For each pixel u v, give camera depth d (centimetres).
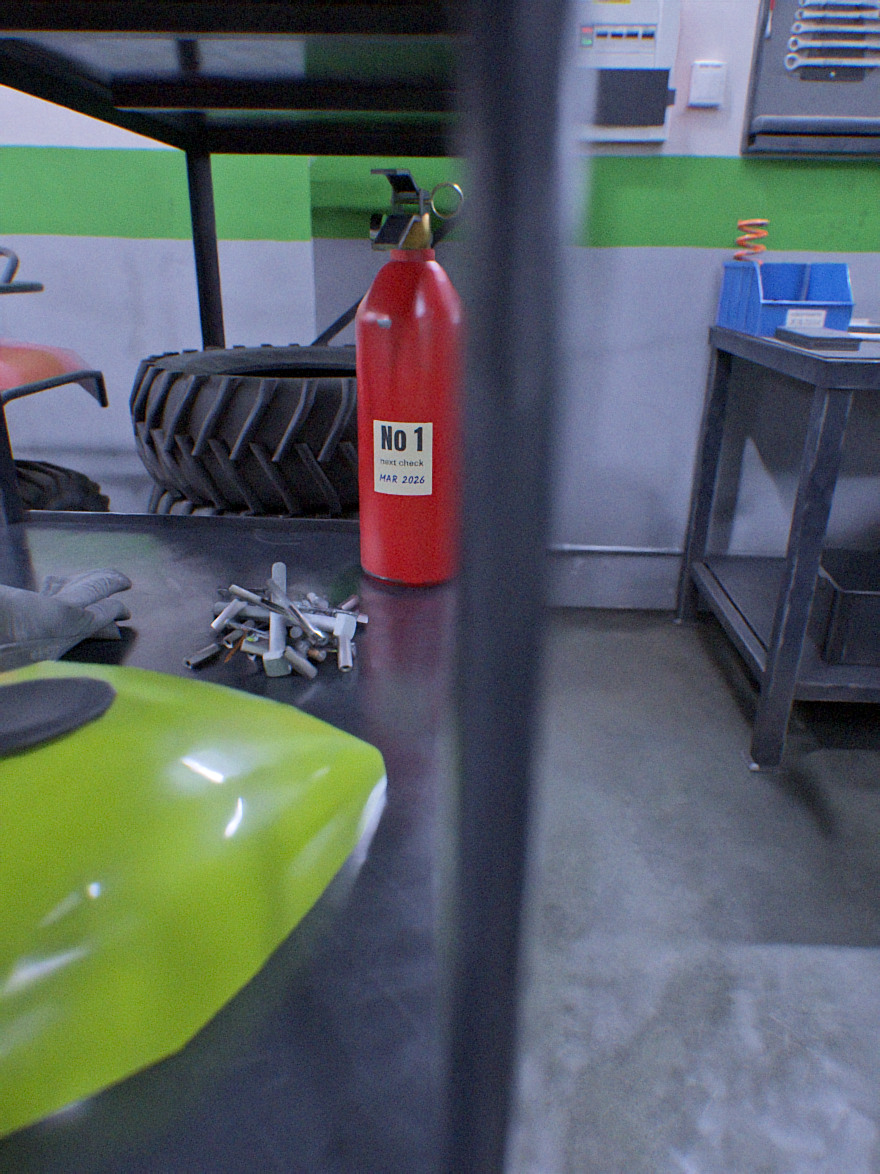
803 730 186.7
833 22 191.3
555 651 222.3
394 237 66.5
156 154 210.4
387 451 78.0
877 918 133.0
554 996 117.7
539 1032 112.2
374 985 37.6
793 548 155.3
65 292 224.1
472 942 15.9
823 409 144.2
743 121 201.3
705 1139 98.8
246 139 163.2
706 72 194.9
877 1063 108.7
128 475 242.7
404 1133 31.3
